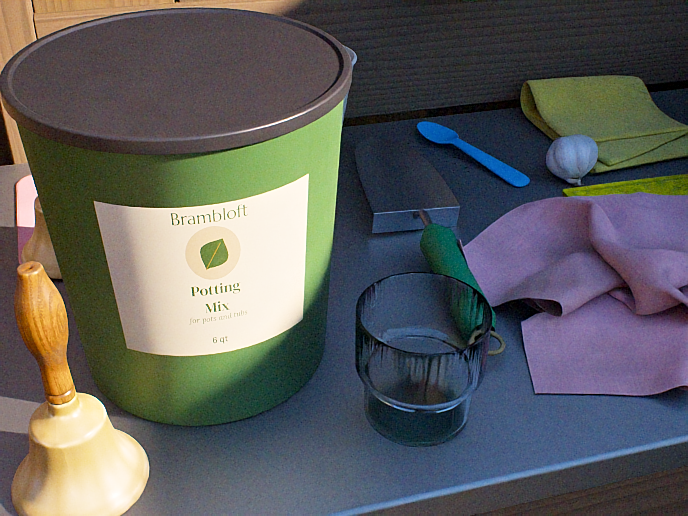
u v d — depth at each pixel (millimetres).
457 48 964
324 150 510
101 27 578
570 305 646
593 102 966
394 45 941
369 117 1038
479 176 867
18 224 778
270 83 504
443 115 1065
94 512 507
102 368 574
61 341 469
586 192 835
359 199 827
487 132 950
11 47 817
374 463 552
